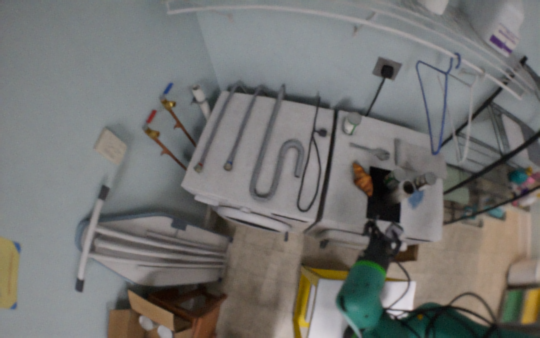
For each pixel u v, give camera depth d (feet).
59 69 0.973
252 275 4.869
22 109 0.722
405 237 2.608
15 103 0.639
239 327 4.319
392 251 1.825
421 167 2.822
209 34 2.917
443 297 4.139
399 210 2.625
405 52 2.313
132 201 2.344
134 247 2.077
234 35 2.874
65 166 1.282
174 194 3.379
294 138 3.126
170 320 1.931
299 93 3.811
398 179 2.471
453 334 0.916
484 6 0.854
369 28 2.205
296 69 3.282
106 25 1.265
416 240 2.683
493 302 3.584
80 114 1.351
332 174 2.882
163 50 2.224
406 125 3.670
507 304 2.980
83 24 1.013
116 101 1.766
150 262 2.326
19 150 0.761
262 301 4.597
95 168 1.669
